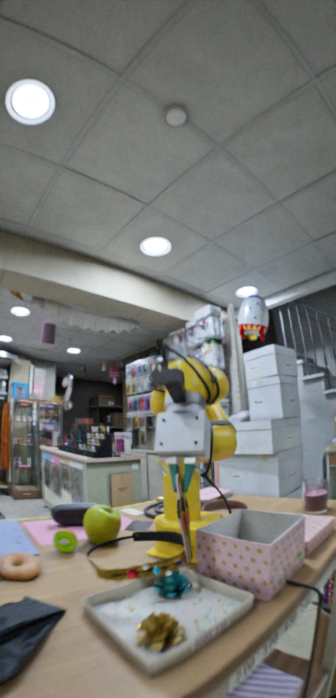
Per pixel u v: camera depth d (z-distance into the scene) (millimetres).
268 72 735
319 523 464
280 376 1684
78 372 6331
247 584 305
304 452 2332
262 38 594
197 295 2813
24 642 173
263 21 525
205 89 849
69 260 1956
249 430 1665
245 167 1279
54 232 1761
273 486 1477
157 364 650
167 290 2564
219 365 2329
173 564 335
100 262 2140
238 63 715
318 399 2336
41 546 481
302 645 703
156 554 471
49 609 246
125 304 2260
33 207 1499
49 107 879
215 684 149
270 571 290
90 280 2039
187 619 255
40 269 1783
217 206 1599
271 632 220
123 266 2260
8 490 3607
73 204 1526
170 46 660
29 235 1753
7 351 4504
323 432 2228
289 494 1488
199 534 395
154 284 2473
